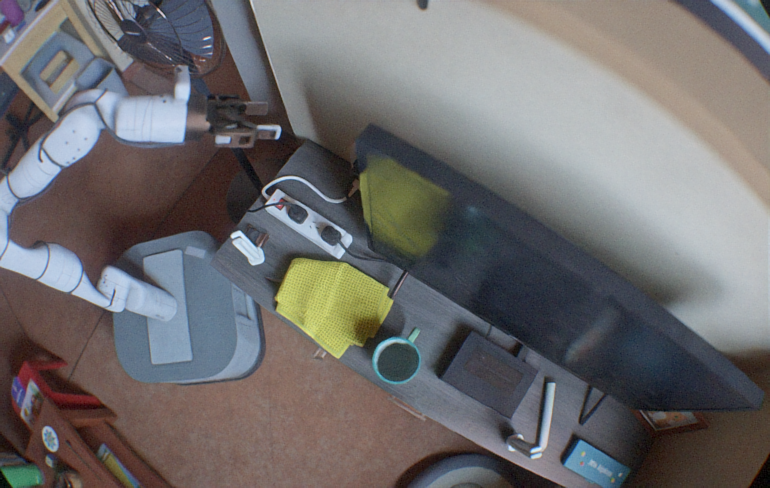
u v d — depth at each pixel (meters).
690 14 0.157
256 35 1.033
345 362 0.838
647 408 0.656
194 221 1.536
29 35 1.080
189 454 1.233
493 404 0.769
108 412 1.228
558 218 0.659
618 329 0.457
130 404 1.285
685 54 0.147
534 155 0.564
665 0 0.164
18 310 1.392
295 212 0.878
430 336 0.854
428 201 0.494
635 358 0.495
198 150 1.646
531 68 0.427
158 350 1.068
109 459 1.081
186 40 0.609
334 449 1.259
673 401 0.534
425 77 0.562
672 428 0.671
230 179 1.594
